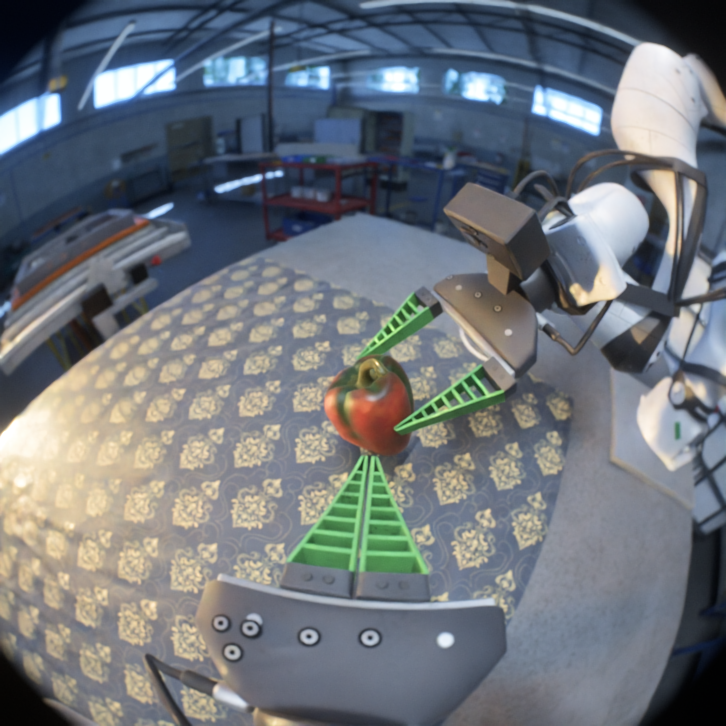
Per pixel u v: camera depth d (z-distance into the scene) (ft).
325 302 2.008
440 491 1.113
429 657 0.207
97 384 1.370
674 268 0.495
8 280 9.975
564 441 1.262
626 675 0.328
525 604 0.748
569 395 1.506
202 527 0.933
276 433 1.273
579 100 15.761
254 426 1.289
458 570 0.878
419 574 0.329
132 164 15.756
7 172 5.604
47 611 0.396
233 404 1.367
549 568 0.840
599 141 17.140
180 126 17.171
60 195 11.392
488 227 0.515
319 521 0.421
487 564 0.886
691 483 0.919
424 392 1.483
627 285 0.681
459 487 1.125
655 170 0.437
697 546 2.221
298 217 8.835
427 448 1.257
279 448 1.221
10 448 0.891
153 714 0.284
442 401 0.732
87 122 9.560
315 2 8.807
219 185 19.347
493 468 1.185
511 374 0.660
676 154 0.336
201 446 1.188
